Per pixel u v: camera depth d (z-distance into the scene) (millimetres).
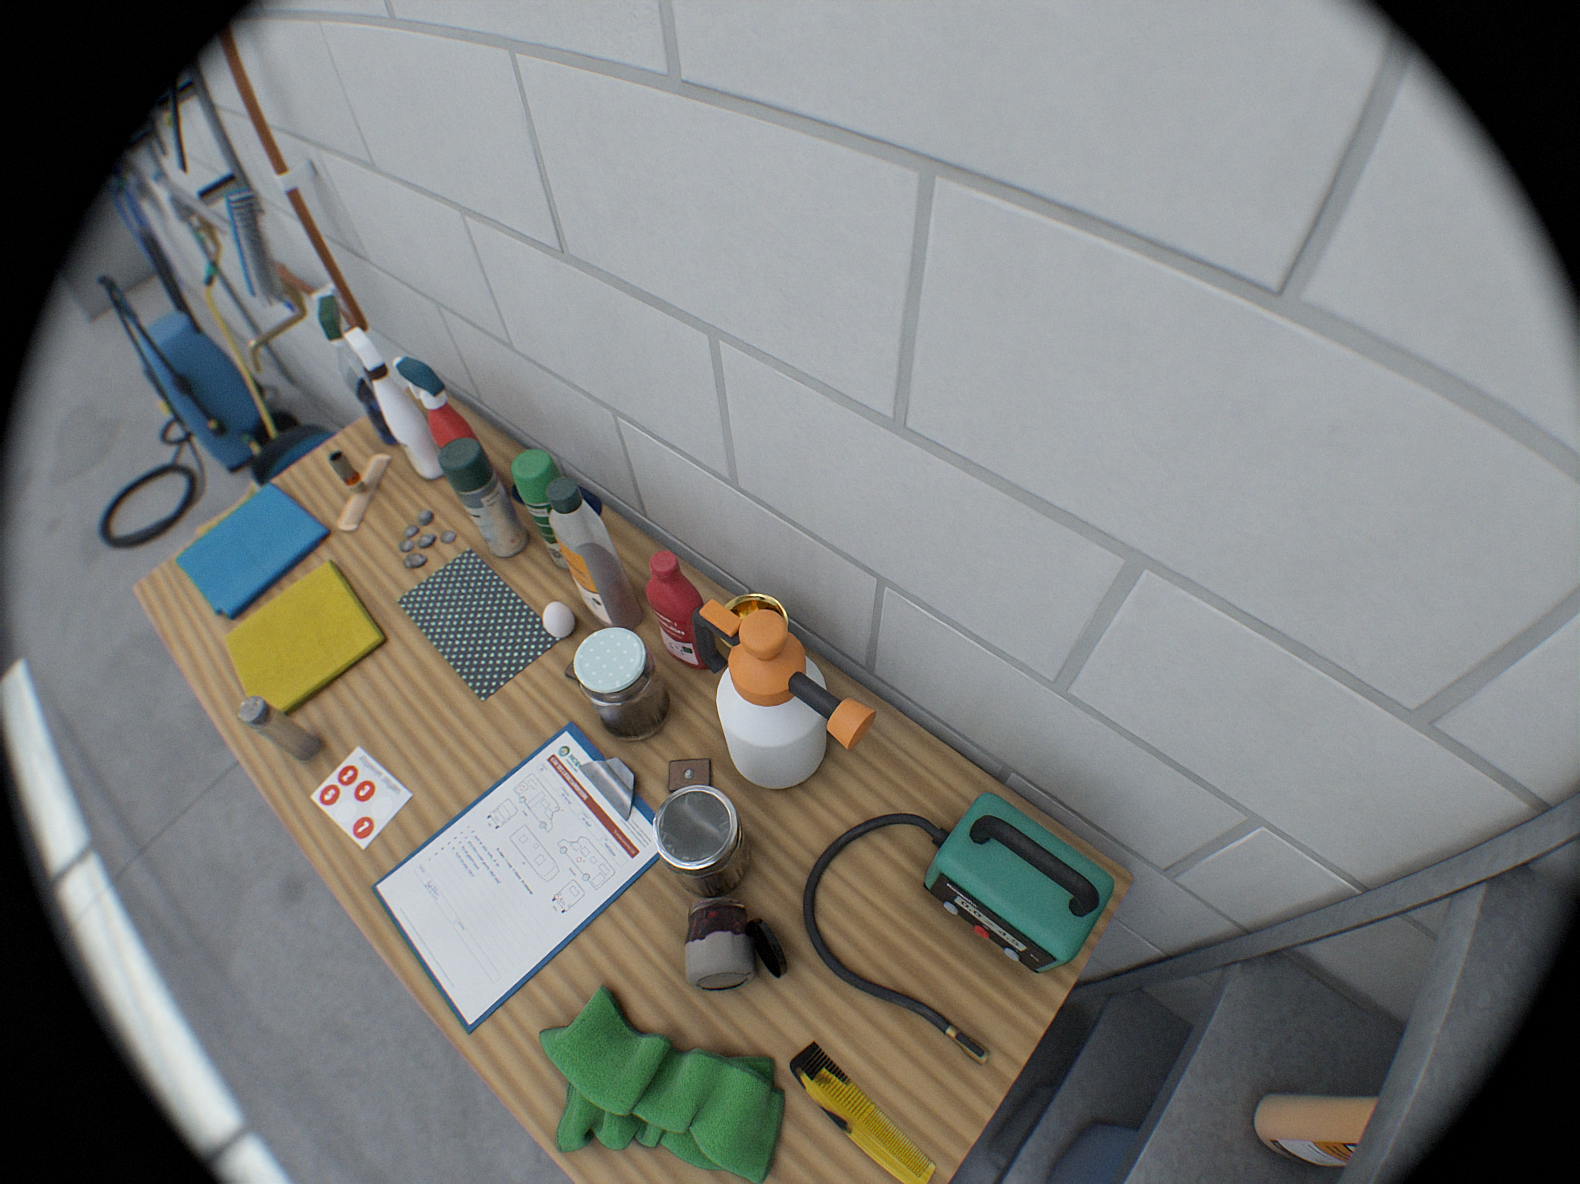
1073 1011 1502
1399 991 668
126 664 2040
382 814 888
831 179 483
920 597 778
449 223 901
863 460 679
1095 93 337
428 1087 1448
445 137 758
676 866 701
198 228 1734
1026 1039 746
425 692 986
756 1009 768
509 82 622
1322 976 751
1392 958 642
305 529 1141
